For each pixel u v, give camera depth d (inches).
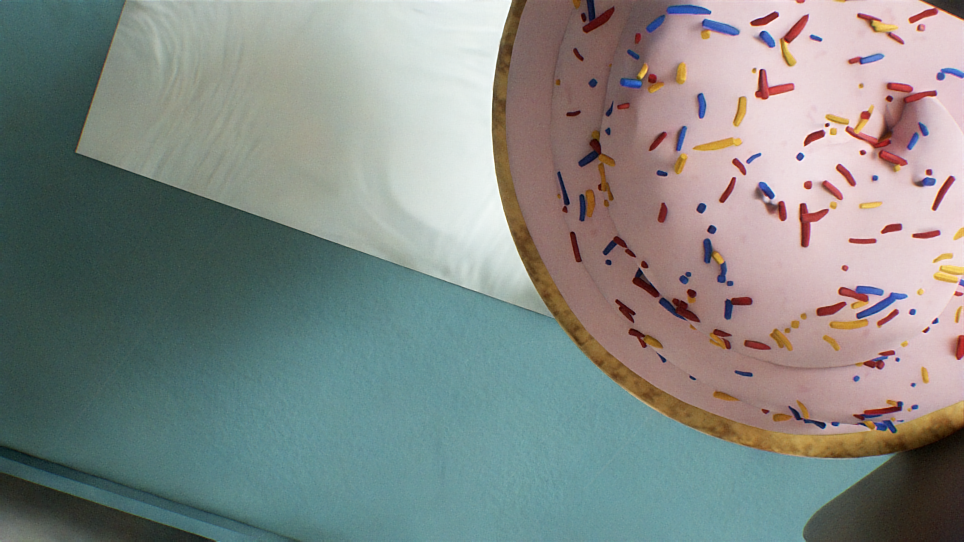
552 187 5.42
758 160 4.77
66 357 10.28
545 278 5.82
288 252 10.06
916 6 4.71
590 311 5.56
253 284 10.14
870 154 4.84
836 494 10.98
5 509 14.00
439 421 10.59
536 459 10.74
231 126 9.70
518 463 10.75
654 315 5.22
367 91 9.66
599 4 5.06
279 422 10.54
